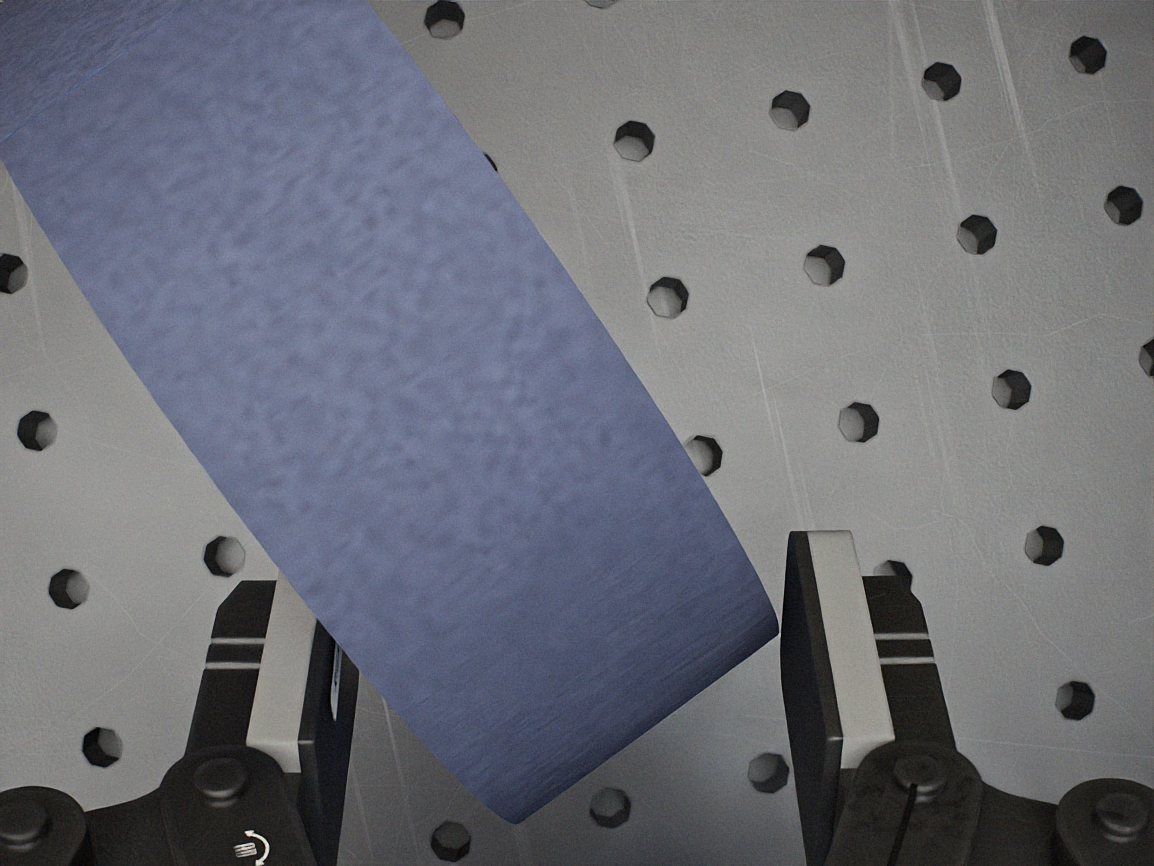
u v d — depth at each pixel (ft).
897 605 0.677
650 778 0.957
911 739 0.594
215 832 0.560
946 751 0.589
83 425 0.955
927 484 0.969
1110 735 0.967
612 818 0.986
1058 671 0.967
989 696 0.965
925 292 0.974
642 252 0.969
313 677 0.626
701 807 0.957
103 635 0.950
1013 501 0.970
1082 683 0.977
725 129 0.974
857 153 0.976
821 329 0.971
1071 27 0.983
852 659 0.632
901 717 0.627
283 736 0.601
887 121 0.977
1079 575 0.970
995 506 0.970
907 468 0.969
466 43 0.971
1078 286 0.977
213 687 0.641
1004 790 0.963
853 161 0.975
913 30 0.980
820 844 0.625
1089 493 0.972
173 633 0.952
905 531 0.968
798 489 0.967
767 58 0.976
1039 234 0.977
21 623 0.949
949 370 0.972
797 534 0.692
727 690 0.961
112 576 0.952
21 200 0.959
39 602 0.950
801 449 0.968
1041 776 0.964
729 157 0.973
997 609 0.968
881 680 0.623
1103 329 0.976
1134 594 0.971
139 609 0.952
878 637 0.664
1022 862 0.570
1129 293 0.978
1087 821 0.561
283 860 0.551
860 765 0.584
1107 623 0.969
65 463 0.953
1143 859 0.547
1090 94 0.982
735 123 0.974
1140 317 0.977
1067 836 0.556
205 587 0.953
